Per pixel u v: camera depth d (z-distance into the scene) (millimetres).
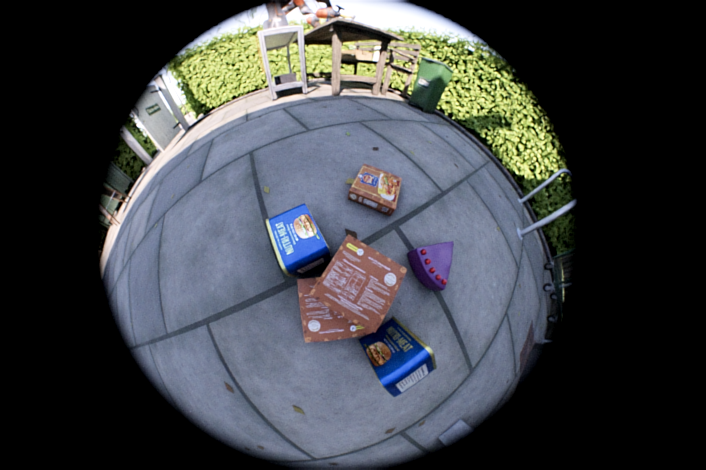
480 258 300
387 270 216
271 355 197
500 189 504
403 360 119
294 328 229
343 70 1679
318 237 220
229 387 131
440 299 257
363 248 230
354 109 680
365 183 334
